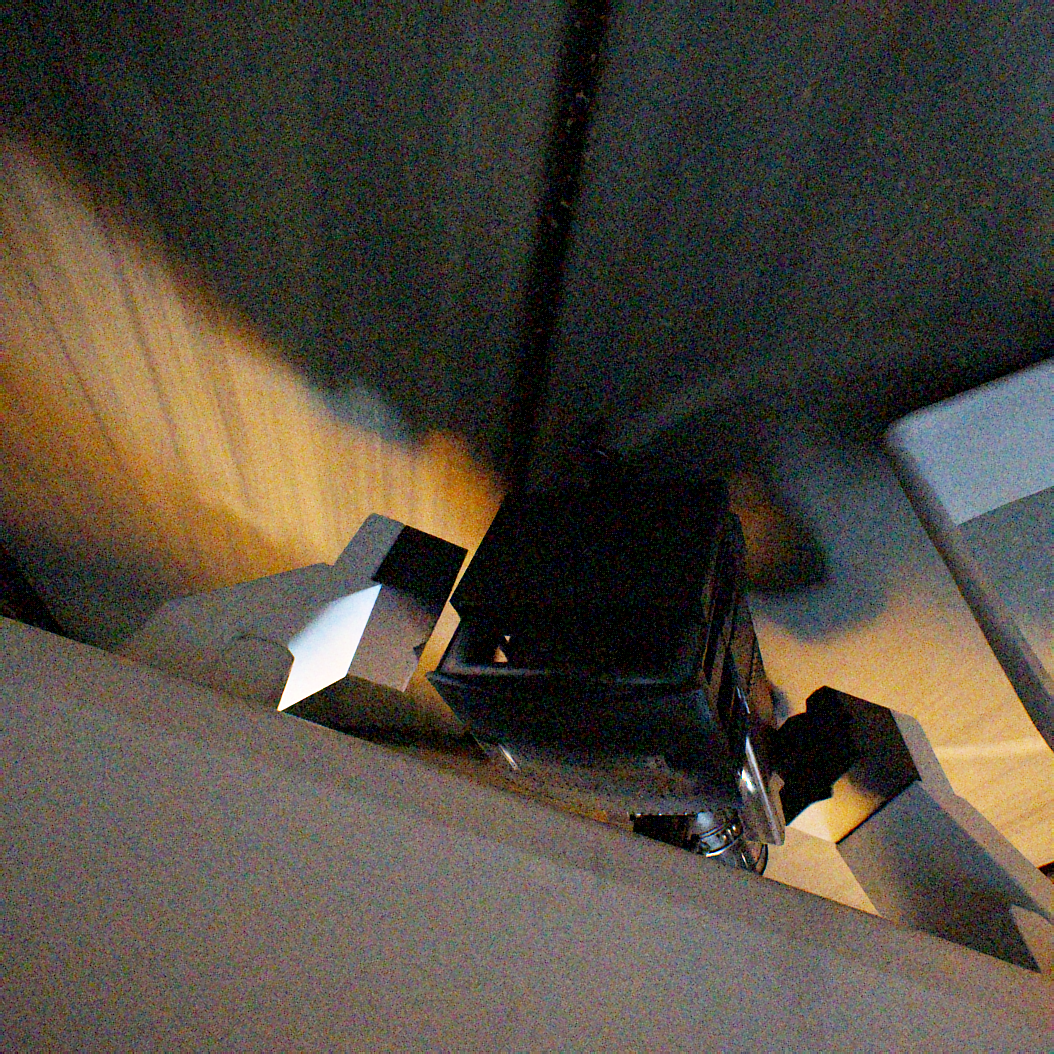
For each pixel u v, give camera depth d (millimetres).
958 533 64
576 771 84
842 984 54
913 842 94
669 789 83
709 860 60
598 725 75
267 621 73
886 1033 52
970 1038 54
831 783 97
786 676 135
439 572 93
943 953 61
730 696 86
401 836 50
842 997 53
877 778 96
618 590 79
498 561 90
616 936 50
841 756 98
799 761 109
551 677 77
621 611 82
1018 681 51
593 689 74
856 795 98
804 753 108
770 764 108
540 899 50
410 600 88
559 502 96
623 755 79
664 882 56
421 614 89
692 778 80
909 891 94
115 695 51
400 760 57
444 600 89
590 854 55
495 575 88
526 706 76
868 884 99
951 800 94
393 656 93
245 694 64
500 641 98
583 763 82
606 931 50
